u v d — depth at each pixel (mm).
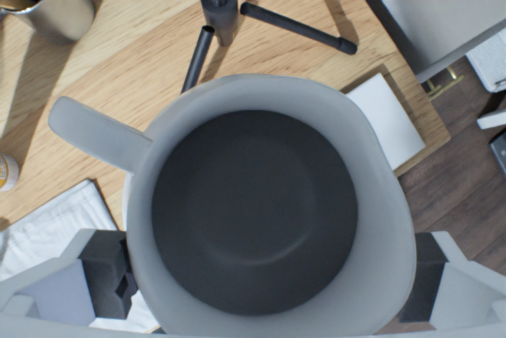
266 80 97
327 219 175
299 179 179
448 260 91
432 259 92
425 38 378
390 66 379
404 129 365
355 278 99
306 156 177
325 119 97
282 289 168
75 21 340
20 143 368
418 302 95
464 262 90
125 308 98
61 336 56
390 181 85
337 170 170
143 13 374
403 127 365
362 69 378
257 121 175
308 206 179
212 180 178
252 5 275
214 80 135
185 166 175
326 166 174
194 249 174
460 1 294
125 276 103
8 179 346
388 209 88
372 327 87
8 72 369
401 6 383
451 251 95
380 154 86
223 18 264
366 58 379
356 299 94
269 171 179
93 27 373
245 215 179
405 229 86
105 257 93
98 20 373
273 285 171
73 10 326
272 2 378
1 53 369
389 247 91
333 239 170
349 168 106
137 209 101
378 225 94
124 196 131
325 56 378
